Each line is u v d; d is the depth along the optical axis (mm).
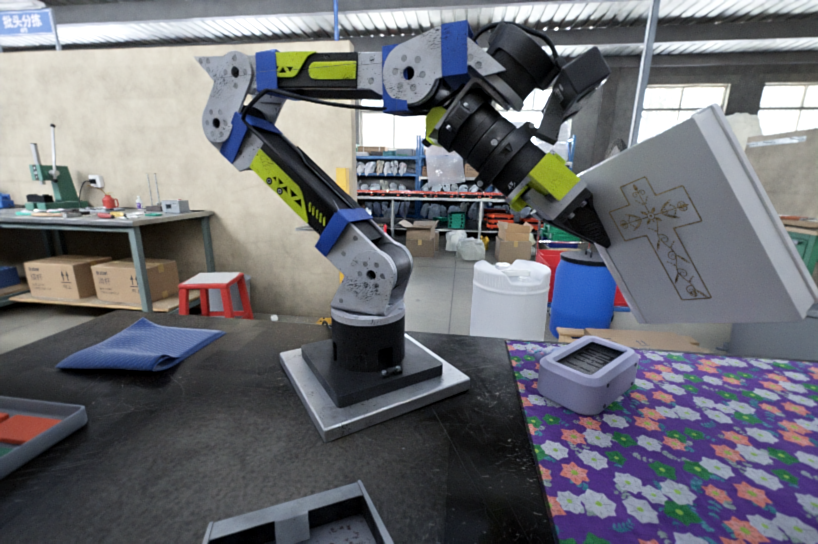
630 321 2842
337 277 2715
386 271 406
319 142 2490
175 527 276
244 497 302
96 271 2505
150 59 2514
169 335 592
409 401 410
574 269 2330
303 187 418
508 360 538
